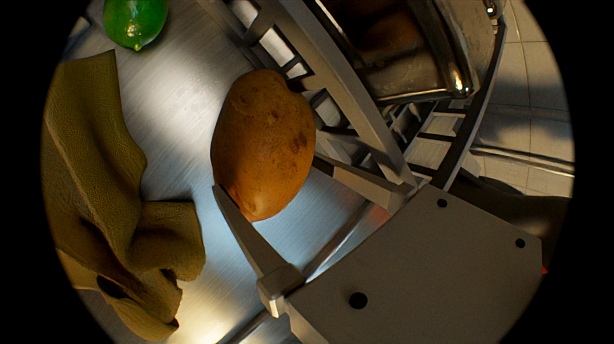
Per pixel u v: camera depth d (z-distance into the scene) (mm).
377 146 142
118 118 136
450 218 95
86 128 107
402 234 88
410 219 96
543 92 326
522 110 395
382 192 141
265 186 134
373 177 152
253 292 228
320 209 248
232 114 131
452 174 196
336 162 174
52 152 104
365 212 267
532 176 513
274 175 134
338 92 125
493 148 613
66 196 115
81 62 103
